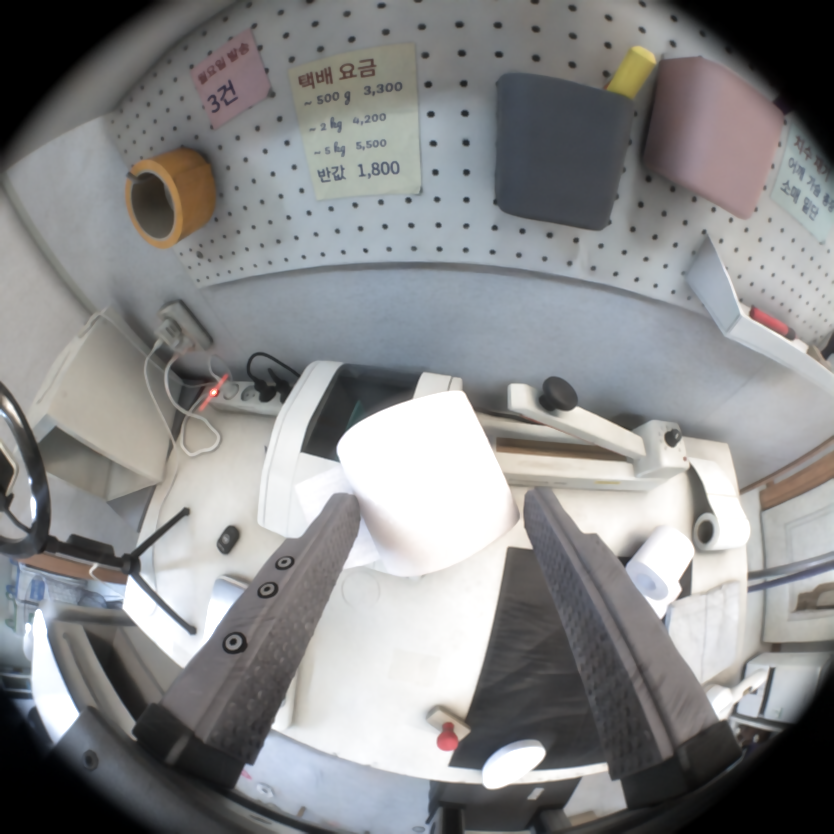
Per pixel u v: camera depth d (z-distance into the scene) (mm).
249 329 406
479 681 241
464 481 114
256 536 369
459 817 213
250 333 415
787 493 544
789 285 84
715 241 115
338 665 266
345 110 119
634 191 123
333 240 233
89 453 398
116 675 254
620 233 159
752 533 685
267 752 504
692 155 52
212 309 370
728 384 253
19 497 199
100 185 130
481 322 318
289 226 220
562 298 257
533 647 255
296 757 509
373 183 177
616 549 303
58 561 283
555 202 114
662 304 213
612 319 257
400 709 228
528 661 246
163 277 306
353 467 125
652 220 136
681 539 227
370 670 261
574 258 197
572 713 188
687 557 211
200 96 81
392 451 114
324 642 284
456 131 129
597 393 374
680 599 232
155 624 276
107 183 133
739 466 426
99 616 338
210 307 366
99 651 256
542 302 270
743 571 210
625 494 341
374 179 173
